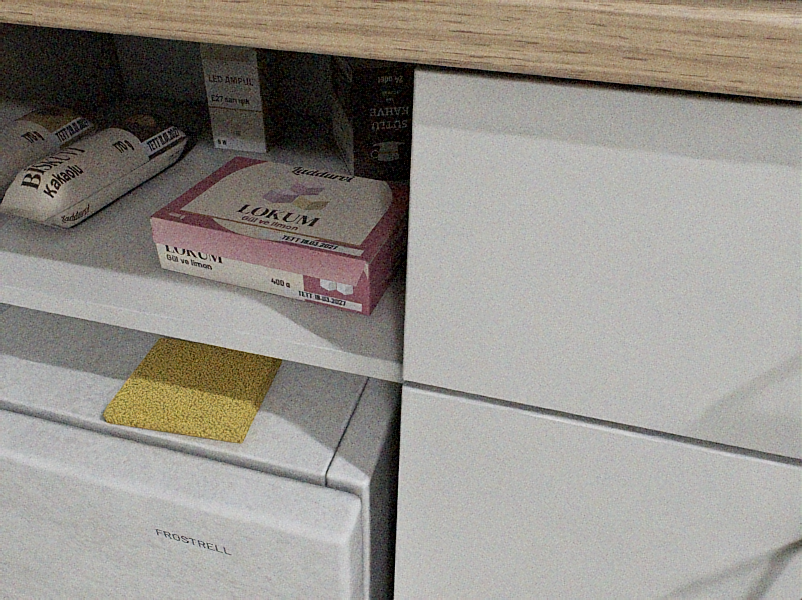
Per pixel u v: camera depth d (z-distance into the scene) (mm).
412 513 461
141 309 446
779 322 300
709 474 365
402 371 409
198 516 454
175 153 629
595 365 342
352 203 488
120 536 504
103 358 571
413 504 454
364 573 536
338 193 502
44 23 298
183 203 481
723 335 311
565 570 452
